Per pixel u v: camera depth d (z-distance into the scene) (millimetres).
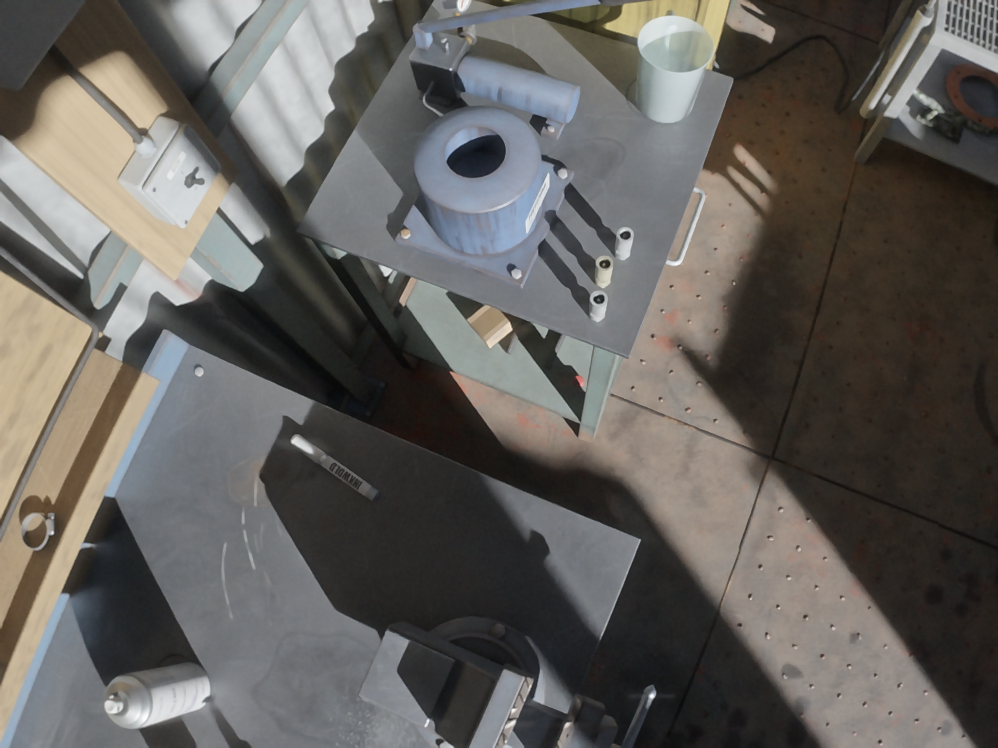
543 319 1071
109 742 829
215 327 1166
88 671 859
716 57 2140
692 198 2003
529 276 1093
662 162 1138
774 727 1580
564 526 884
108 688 698
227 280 1071
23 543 699
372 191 1155
